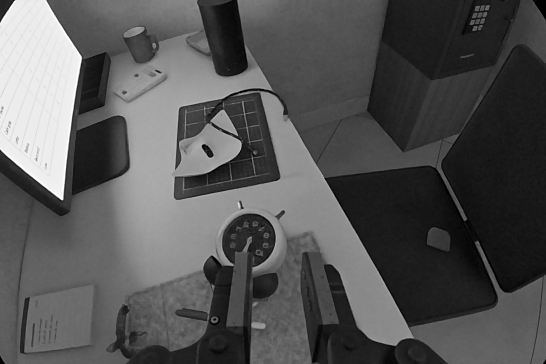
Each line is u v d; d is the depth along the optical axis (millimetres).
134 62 898
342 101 1612
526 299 997
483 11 907
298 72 1363
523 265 542
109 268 468
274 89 1394
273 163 573
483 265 678
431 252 698
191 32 1052
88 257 484
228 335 78
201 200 537
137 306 422
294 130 629
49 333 394
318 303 90
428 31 1045
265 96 713
